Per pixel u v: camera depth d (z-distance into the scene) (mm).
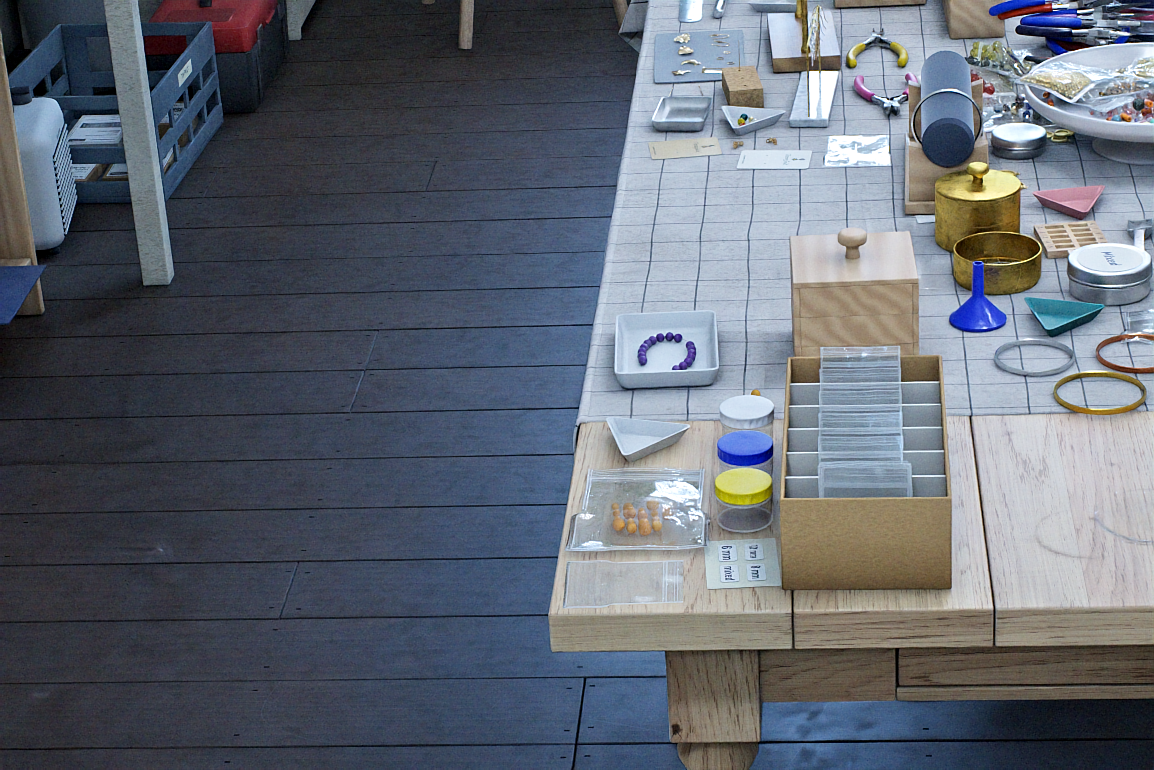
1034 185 2544
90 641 3374
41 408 4008
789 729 3096
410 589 3445
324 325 4223
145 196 4342
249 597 3452
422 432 3856
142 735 3167
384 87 5254
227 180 4836
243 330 4224
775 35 2941
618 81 5202
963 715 3100
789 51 2888
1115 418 2095
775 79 2865
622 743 3092
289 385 4029
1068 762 3001
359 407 3945
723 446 2016
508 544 3538
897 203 2524
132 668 3309
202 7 5192
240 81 5131
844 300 2153
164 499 3714
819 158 2643
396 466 3763
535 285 4317
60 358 4169
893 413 1950
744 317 2308
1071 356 2192
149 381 4072
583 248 4447
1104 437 2067
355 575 3487
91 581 3515
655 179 2618
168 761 3113
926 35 2968
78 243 4603
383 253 4479
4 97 4170
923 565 1865
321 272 4419
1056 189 2498
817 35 2808
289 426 3901
